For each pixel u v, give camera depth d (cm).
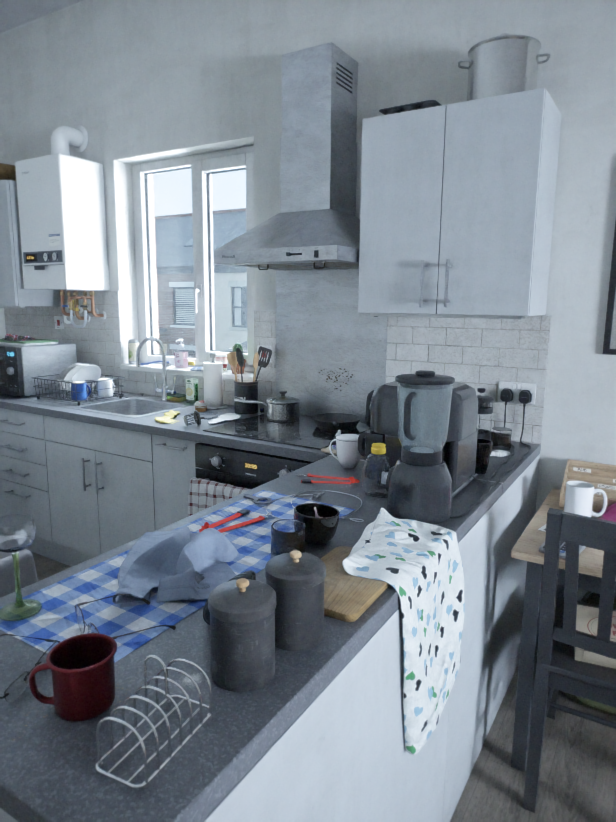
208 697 82.4
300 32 263.4
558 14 210.0
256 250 235.1
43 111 360.7
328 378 280.3
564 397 227.6
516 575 217.7
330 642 96.0
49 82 354.1
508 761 190.0
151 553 120.8
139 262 353.6
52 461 310.8
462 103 200.0
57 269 329.0
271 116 277.5
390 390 170.4
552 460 233.4
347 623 101.8
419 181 211.7
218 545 124.2
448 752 158.5
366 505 161.3
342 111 244.2
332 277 271.3
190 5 292.4
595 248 214.7
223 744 73.7
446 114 203.3
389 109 217.1
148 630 98.8
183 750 72.6
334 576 115.8
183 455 259.2
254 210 290.2
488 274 203.7
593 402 222.5
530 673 179.8
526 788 171.4
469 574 158.6
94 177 335.2
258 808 77.1
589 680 160.7
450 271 210.5
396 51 242.2
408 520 145.7
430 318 250.1
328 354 278.4
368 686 105.3
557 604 199.4
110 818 63.0
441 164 206.7
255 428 255.5
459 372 246.9
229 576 117.6
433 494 144.9
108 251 348.6
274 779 79.9
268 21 271.0
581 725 206.6
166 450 264.4
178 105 305.4
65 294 373.4
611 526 147.5
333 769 96.0
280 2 266.4
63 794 66.0
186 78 300.2
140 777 68.4
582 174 213.4
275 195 282.6
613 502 201.6
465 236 206.0
